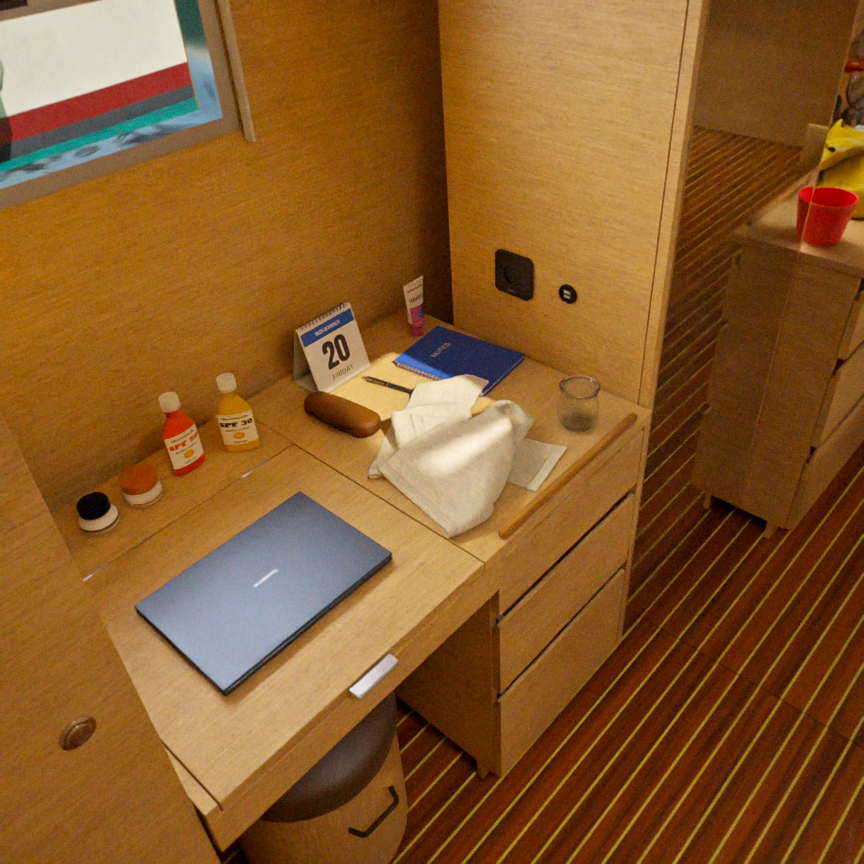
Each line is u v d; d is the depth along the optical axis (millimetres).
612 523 1563
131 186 1249
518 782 1726
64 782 761
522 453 1378
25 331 1225
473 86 1371
